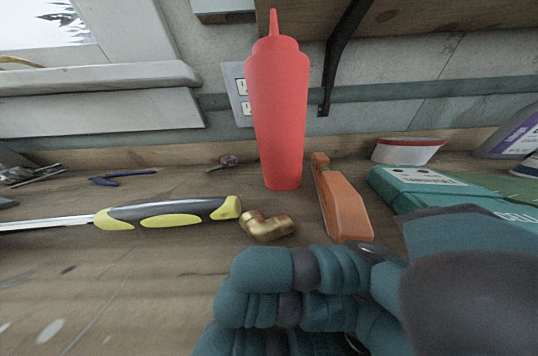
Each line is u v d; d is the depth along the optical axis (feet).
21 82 0.611
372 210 0.394
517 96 0.824
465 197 0.319
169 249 0.300
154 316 0.191
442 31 0.620
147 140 0.958
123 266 0.267
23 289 0.236
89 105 0.759
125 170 0.998
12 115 0.785
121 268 0.263
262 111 0.344
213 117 0.863
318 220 0.365
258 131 0.399
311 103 0.811
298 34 0.586
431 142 0.640
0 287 0.241
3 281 0.251
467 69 0.728
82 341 0.172
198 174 0.811
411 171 0.467
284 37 0.267
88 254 0.299
